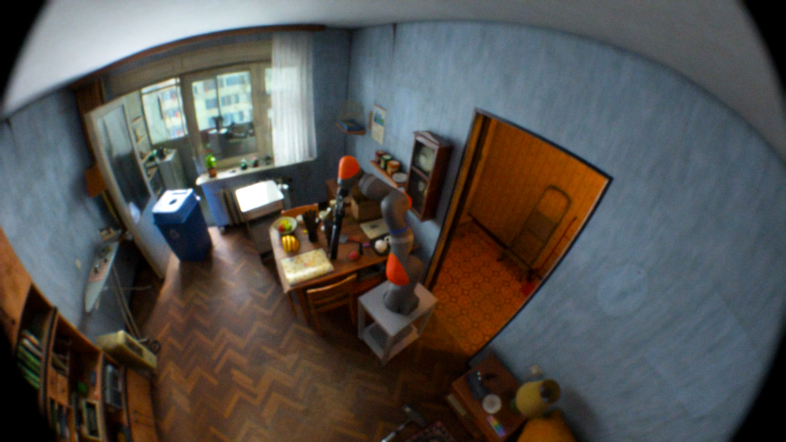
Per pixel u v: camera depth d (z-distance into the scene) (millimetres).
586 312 920
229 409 1259
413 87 1743
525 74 962
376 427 1431
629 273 711
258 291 2317
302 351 1893
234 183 2727
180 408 1061
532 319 1246
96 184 1126
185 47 1484
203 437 950
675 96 393
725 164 259
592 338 883
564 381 1030
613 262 782
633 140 616
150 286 1891
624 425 576
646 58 442
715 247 327
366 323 2246
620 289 752
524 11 664
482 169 3431
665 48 283
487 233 3628
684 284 459
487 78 1165
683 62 260
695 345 346
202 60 1686
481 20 1042
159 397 1030
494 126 3004
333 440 1287
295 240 1948
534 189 2756
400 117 2001
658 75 427
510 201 3135
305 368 1766
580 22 517
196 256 2361
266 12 1112
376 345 1929
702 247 387
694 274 417
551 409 1103
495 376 1376
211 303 2041
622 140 659
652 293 602
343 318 2255
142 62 1239
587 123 779
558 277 1063
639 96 534
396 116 2050
